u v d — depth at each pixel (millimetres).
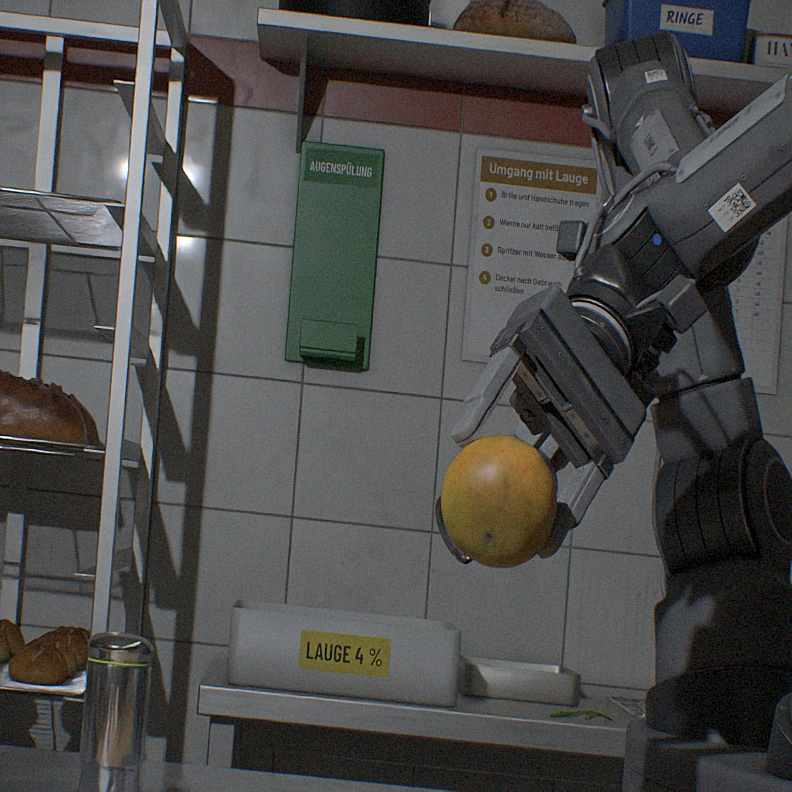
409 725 3134
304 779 1985
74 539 3619
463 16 3503
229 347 3643
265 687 3159
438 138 3672
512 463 1405
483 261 3662
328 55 3572
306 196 3648
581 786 3639
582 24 3691
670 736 1784
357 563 3638
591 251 1565
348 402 3648
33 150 3642
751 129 1485
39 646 3033
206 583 3626
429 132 3672
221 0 3666
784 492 1887
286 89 3664
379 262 3660
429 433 3652
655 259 1547
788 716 1576
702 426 1894
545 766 3576
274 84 3664
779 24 3706
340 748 3563
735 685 1786
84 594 3616
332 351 3566
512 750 3575
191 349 3640
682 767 1647
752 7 3705
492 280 3661
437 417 3653
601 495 3661
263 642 3159
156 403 3563
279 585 3631
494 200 3667
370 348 3654
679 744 1722
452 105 3676
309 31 3405
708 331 1886
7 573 3561
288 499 3637
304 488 3639
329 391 3647
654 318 1488
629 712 3251
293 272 3641
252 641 3159
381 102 3670
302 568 3634
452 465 1427
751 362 3675
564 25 3489
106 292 3638
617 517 3660
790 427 3679
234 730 3153
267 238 3653
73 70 3650
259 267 3651
